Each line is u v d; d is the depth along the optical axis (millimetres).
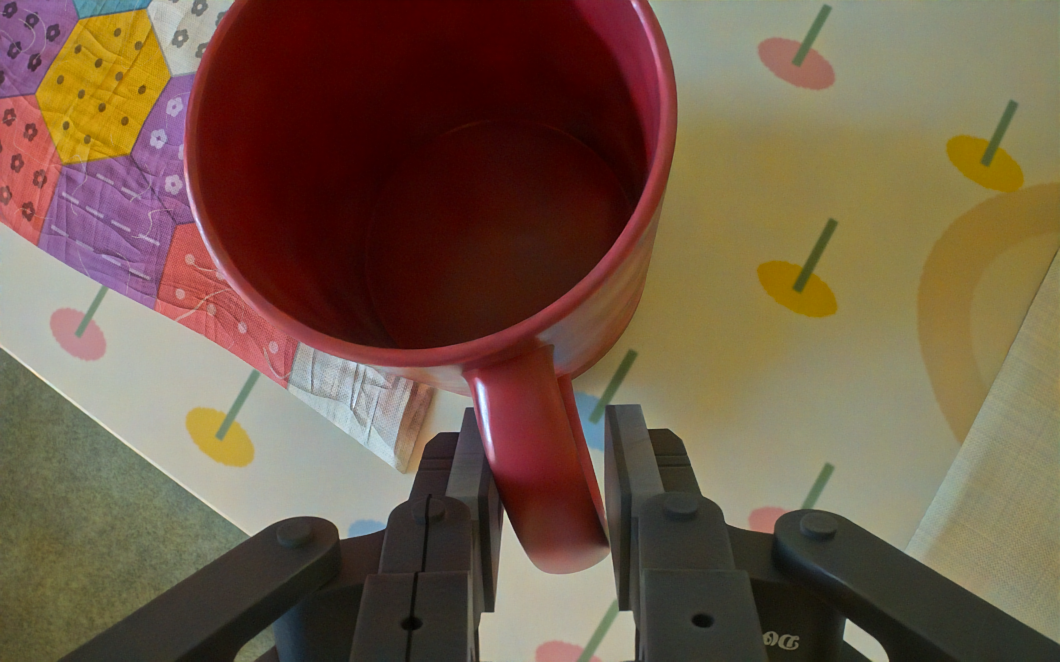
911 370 200
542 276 211
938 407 198
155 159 234
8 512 1170
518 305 211
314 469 216
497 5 158
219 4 240
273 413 219
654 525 108
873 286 204
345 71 166
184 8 241
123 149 236
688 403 206
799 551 100
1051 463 191
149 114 236
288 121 158
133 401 225
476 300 212
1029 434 192
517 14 160
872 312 203
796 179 211
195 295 226
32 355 232
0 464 1183
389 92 186
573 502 127
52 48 246
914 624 85
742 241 210
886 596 90
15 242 238
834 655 105
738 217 211
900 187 207
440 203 217
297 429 218
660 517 110
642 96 141
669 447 141
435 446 145
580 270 210
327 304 167
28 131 242
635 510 120
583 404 209
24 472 1175
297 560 102
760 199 211
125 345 228
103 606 1128
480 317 211
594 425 208
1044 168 202
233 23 128
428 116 207
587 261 210
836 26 215
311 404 217
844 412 201
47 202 238
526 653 202
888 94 211
